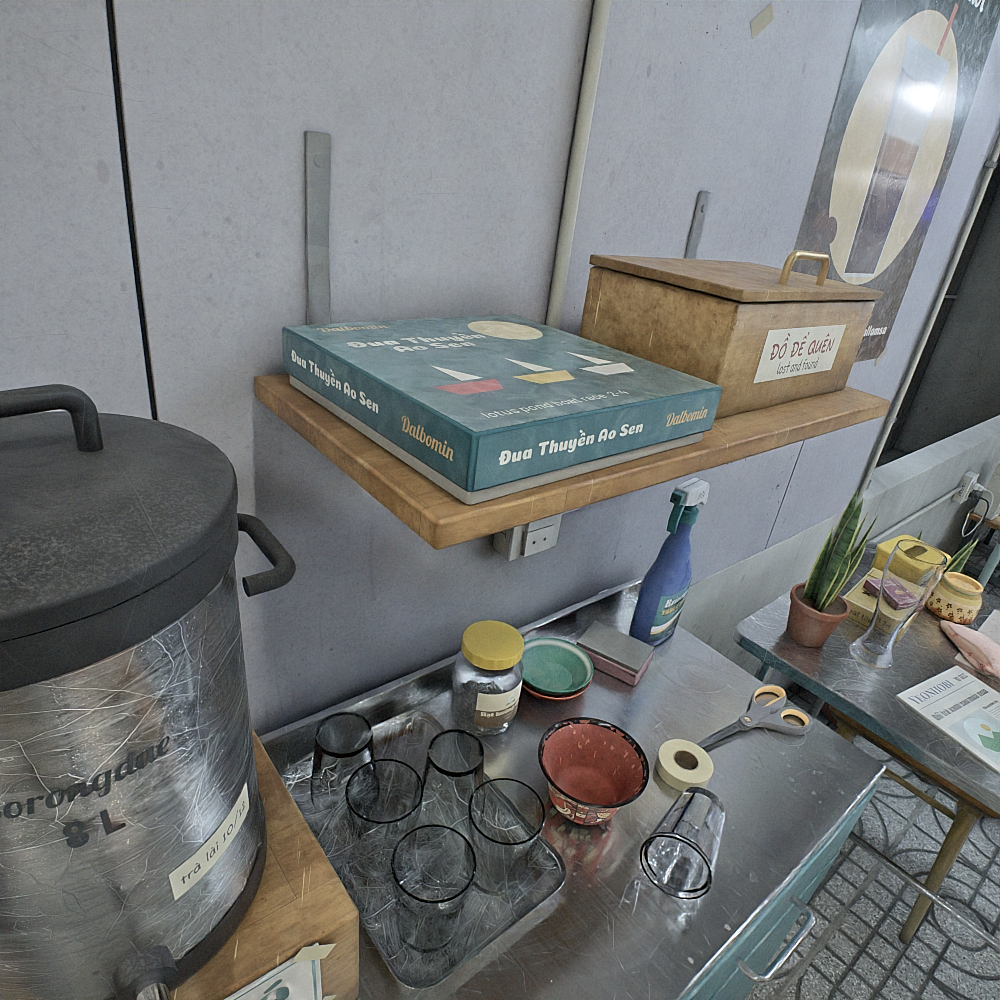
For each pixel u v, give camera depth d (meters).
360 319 0.579
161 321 0.476
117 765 0.302
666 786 0.761
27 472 0.304
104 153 0.408
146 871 0.342
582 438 0.408
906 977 1.333
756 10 0.714
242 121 0.450
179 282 0.472
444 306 0.630
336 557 0.682
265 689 0.699
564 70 0.596
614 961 0.575
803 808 0.752
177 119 0.425
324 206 0.510
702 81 0.711
